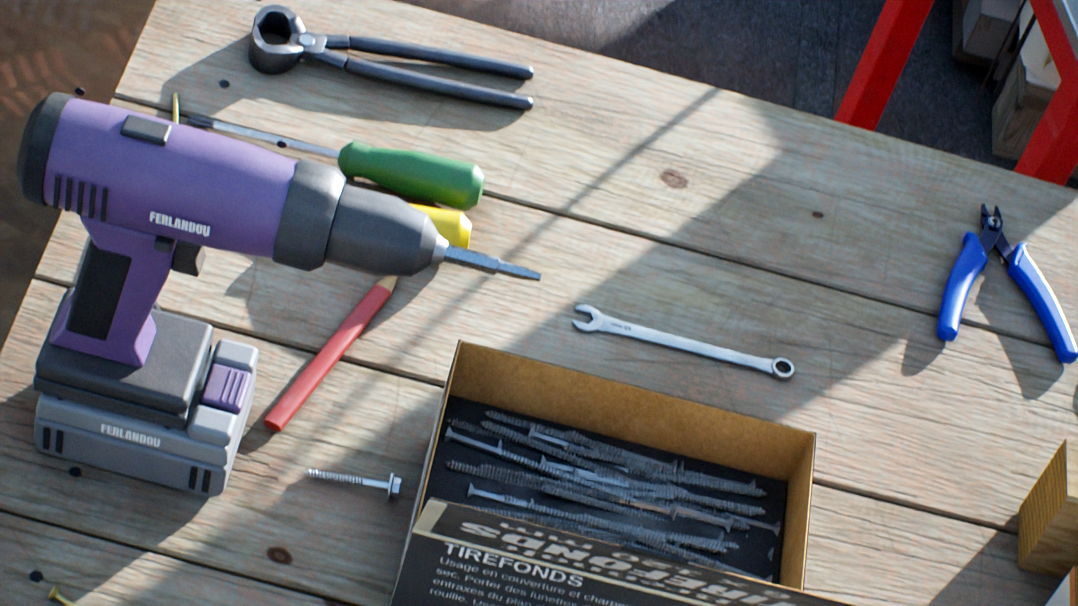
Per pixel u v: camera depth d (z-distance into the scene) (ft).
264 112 4.728
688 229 4.780
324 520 4.029
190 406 3.918
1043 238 5.037
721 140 5.006
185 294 4.325
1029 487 4.488
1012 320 4.821
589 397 4.043
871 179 5.035
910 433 4.516
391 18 5.036
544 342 4.457
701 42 9.644
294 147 4.633
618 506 3.993
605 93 5.025
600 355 4.467
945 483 4.443
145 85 4.703
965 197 5.070
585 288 4.587
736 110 5.091
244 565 3.920
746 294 4.684
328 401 4.224
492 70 4.959
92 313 3.749
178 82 4.732
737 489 4.076
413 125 4.806
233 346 4.001
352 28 4.981
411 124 4.807
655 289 4.632
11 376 4.085
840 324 4.687
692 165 4.925
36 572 3.802
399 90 4.874
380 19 5.025
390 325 4.393
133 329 3.768
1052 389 4.702
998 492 4.459
